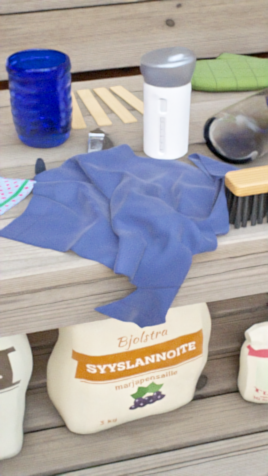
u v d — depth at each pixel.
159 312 1.062
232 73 1.413
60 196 1.123
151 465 1.485
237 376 1.665
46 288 1.029
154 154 1.219
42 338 1.756
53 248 1.040
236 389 1.653
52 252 1.036
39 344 1.744
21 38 1.402
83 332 1.427
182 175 1.160
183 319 1.473
